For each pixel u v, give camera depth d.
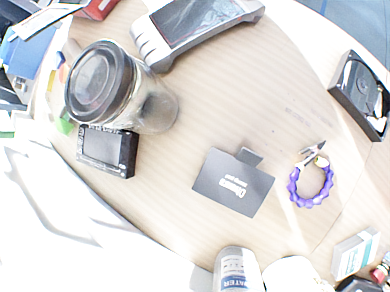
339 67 0.164
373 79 0.137
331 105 0.181
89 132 0.243
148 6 0.246
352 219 0.169
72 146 0.289
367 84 0.141
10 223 0.119
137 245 0.215
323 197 0.175
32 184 0.209
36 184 0.217
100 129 0.234
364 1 0.634
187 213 0.235
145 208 0.251
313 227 0.189
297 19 0.185
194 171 0.231
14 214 0.135
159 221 0.245
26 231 0.132
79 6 0.196
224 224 0.222
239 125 0.216
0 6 0.635
